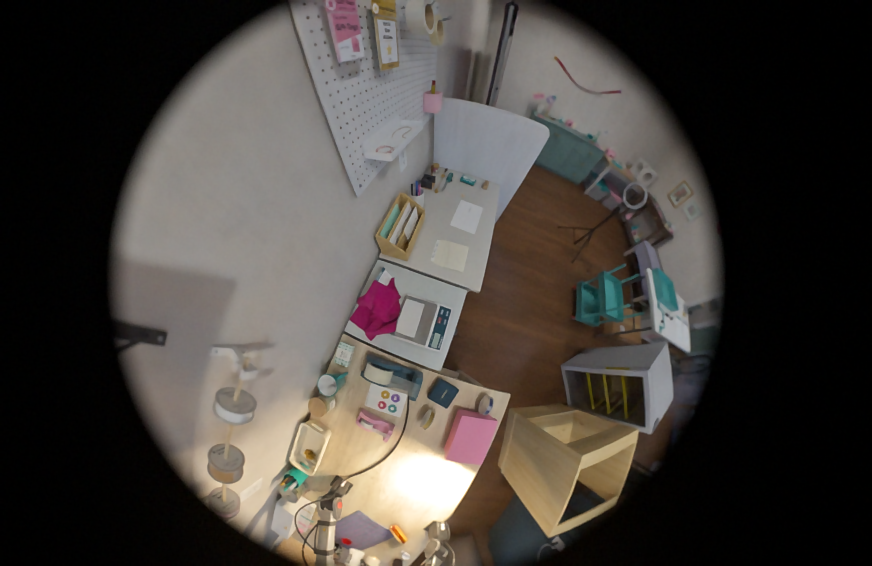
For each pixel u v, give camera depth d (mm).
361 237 607
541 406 1077
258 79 93
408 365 627
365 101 284
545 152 1960
